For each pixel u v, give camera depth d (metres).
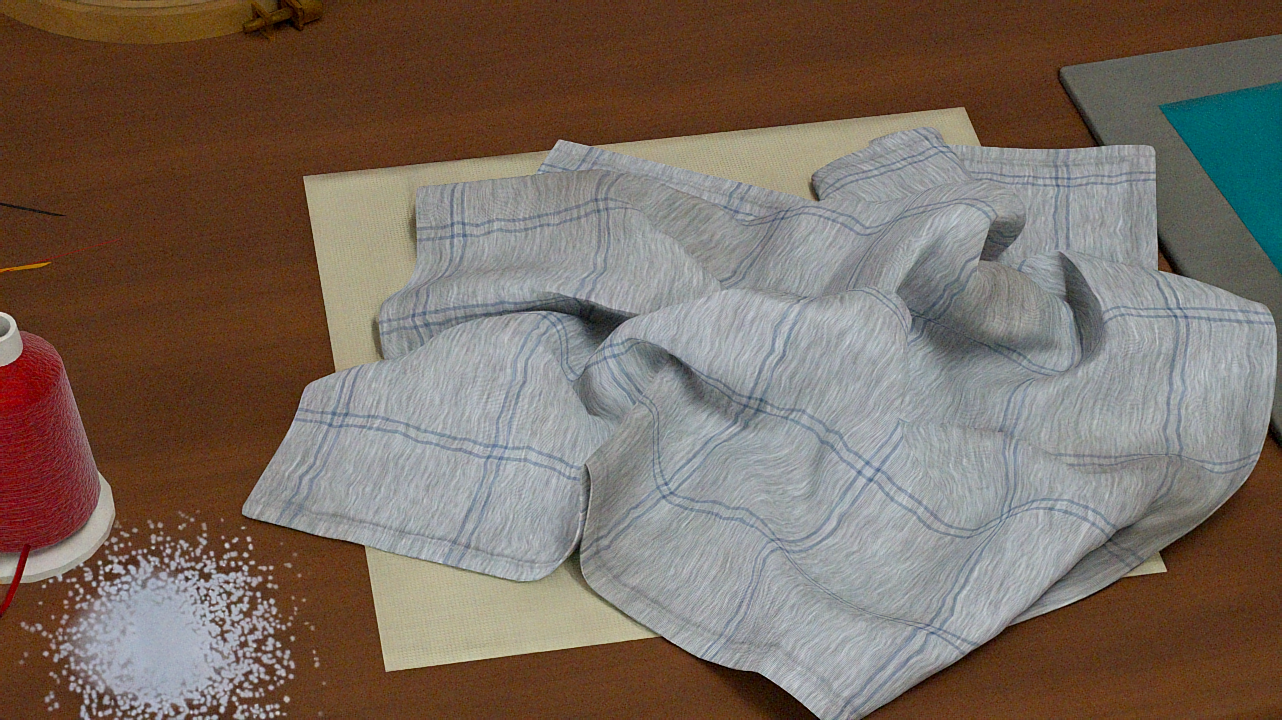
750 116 1.074
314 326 0.988
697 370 0.938
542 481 0.927
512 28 1.112
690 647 0.882
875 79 1.091
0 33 1.106
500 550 0.910
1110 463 0.940
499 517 0.920
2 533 0.892
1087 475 0.908
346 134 1.064
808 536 0.916
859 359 0.931
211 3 1.100
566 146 1.057
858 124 1.070
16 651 0.881
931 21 1.117
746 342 0.930
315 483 0.932
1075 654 0.884
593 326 0.982
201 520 0.921
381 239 1.020
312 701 0.867
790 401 0.938
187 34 1.101
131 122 1.067
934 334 0.982
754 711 0.866
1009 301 0.960
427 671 0.876
